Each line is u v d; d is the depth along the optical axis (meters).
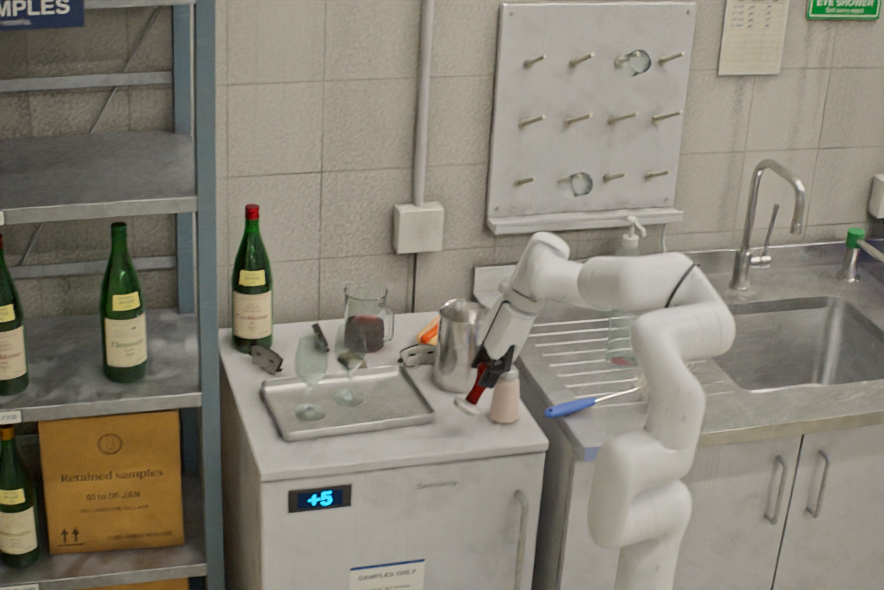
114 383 2.732
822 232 3.474
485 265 3.229
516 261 3.259
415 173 3.068
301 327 3.097
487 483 2.730
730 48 3.173
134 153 2.732
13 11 2.305
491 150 3.104
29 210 2.467
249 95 2.910
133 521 2.891
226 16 2.824
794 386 3.420
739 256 3.296
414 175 3.094
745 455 2.834
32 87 2.738
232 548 3.066
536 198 3.179
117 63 2.800
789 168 3.365
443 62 3.000
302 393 2.832
